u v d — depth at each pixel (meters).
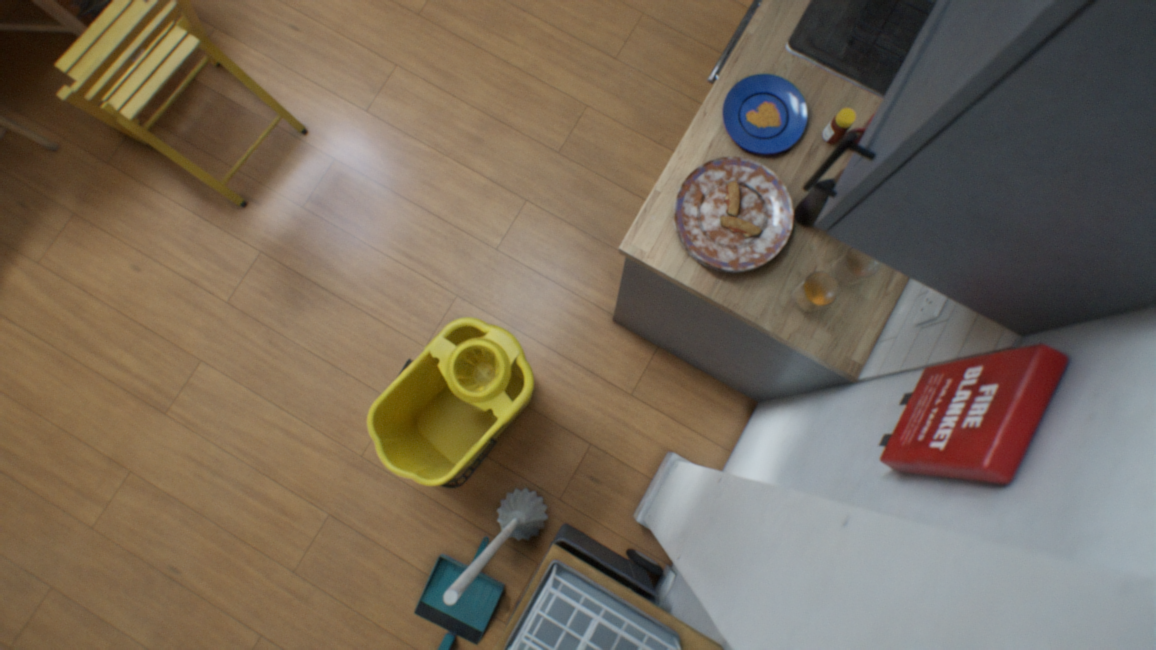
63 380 2.425
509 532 1.829
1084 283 0.765
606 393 2.396
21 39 2.642
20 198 2.537
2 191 2.542
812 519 0.817
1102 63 0.506
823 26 1.629
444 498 2.343
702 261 1.503
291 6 2.654
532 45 2.617
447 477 1.937
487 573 2.302
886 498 1.083
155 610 2.295
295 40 2.631
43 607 2.301
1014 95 0.575
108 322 2.458
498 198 2.518
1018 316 0.910
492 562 2.307
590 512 2.330
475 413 2.373
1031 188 0.668
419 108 2.580
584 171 2.532
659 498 2.088
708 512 1.357
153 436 2.389
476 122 2.568
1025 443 0.806
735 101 1.583
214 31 2.640
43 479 2.370
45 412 2.407
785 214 1.514
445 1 2.651
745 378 2.125
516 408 1.963
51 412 2.407
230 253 2.495
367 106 2.583
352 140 2.562
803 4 1.635
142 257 2.496
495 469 2.358
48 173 2.552
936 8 1.003
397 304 2.457
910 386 1.229
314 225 2.509
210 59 2.517
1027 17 0.523
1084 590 0.384
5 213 2.528
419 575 2.303
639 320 2.177
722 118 1.590
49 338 2.450
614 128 2.558
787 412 1.942
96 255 2.499
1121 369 0.735
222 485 2.359
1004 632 0.424
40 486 2.366
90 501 2.356
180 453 2.379
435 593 2.289
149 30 1.892
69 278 2.486
